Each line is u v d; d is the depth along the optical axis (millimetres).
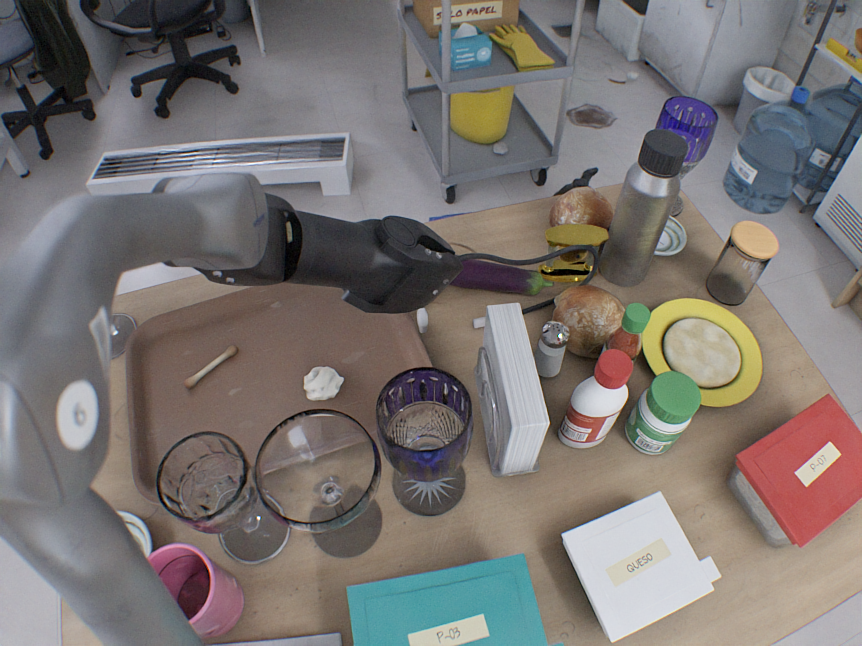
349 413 662
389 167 2099
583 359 713
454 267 582
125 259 238
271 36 2806
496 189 2023
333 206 1967
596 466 625
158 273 1780
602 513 592
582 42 2756
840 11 1824
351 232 500
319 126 2269
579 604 534
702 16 2074
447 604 477
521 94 2422
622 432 651
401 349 717
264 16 2975
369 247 511
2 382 147
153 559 470
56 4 1910
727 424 654
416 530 582
